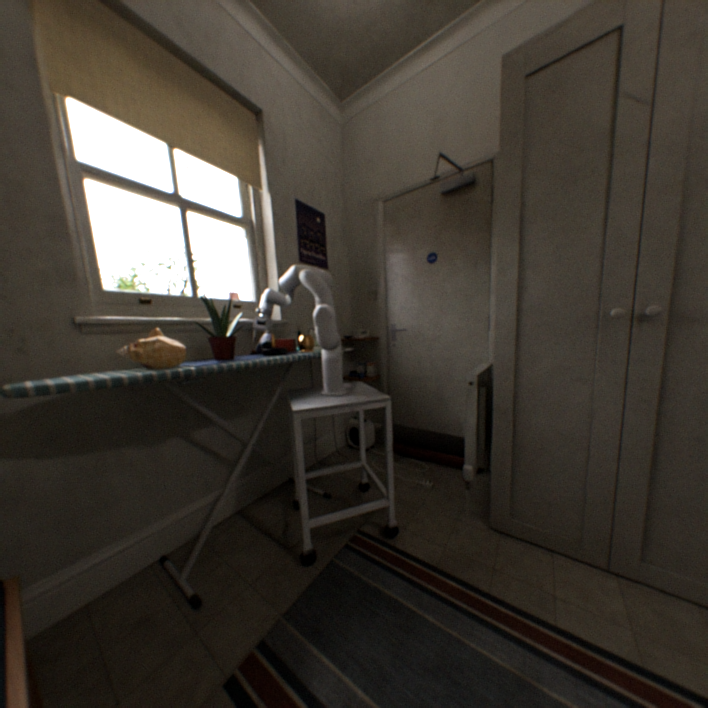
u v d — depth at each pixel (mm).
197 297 1393
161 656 810
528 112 964
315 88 1828
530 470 1124
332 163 2035
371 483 1682
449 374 1862
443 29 1524
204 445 1334
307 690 714
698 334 802
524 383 1092
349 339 2074
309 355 1358
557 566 1047
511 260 1052
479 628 842
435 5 1412
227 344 1133
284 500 1550
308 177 1838
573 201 926
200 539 1095
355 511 1143
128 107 1072
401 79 1766
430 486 1595
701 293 788
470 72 1539
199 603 950
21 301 848
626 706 657
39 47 923
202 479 1333
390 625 862
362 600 947
